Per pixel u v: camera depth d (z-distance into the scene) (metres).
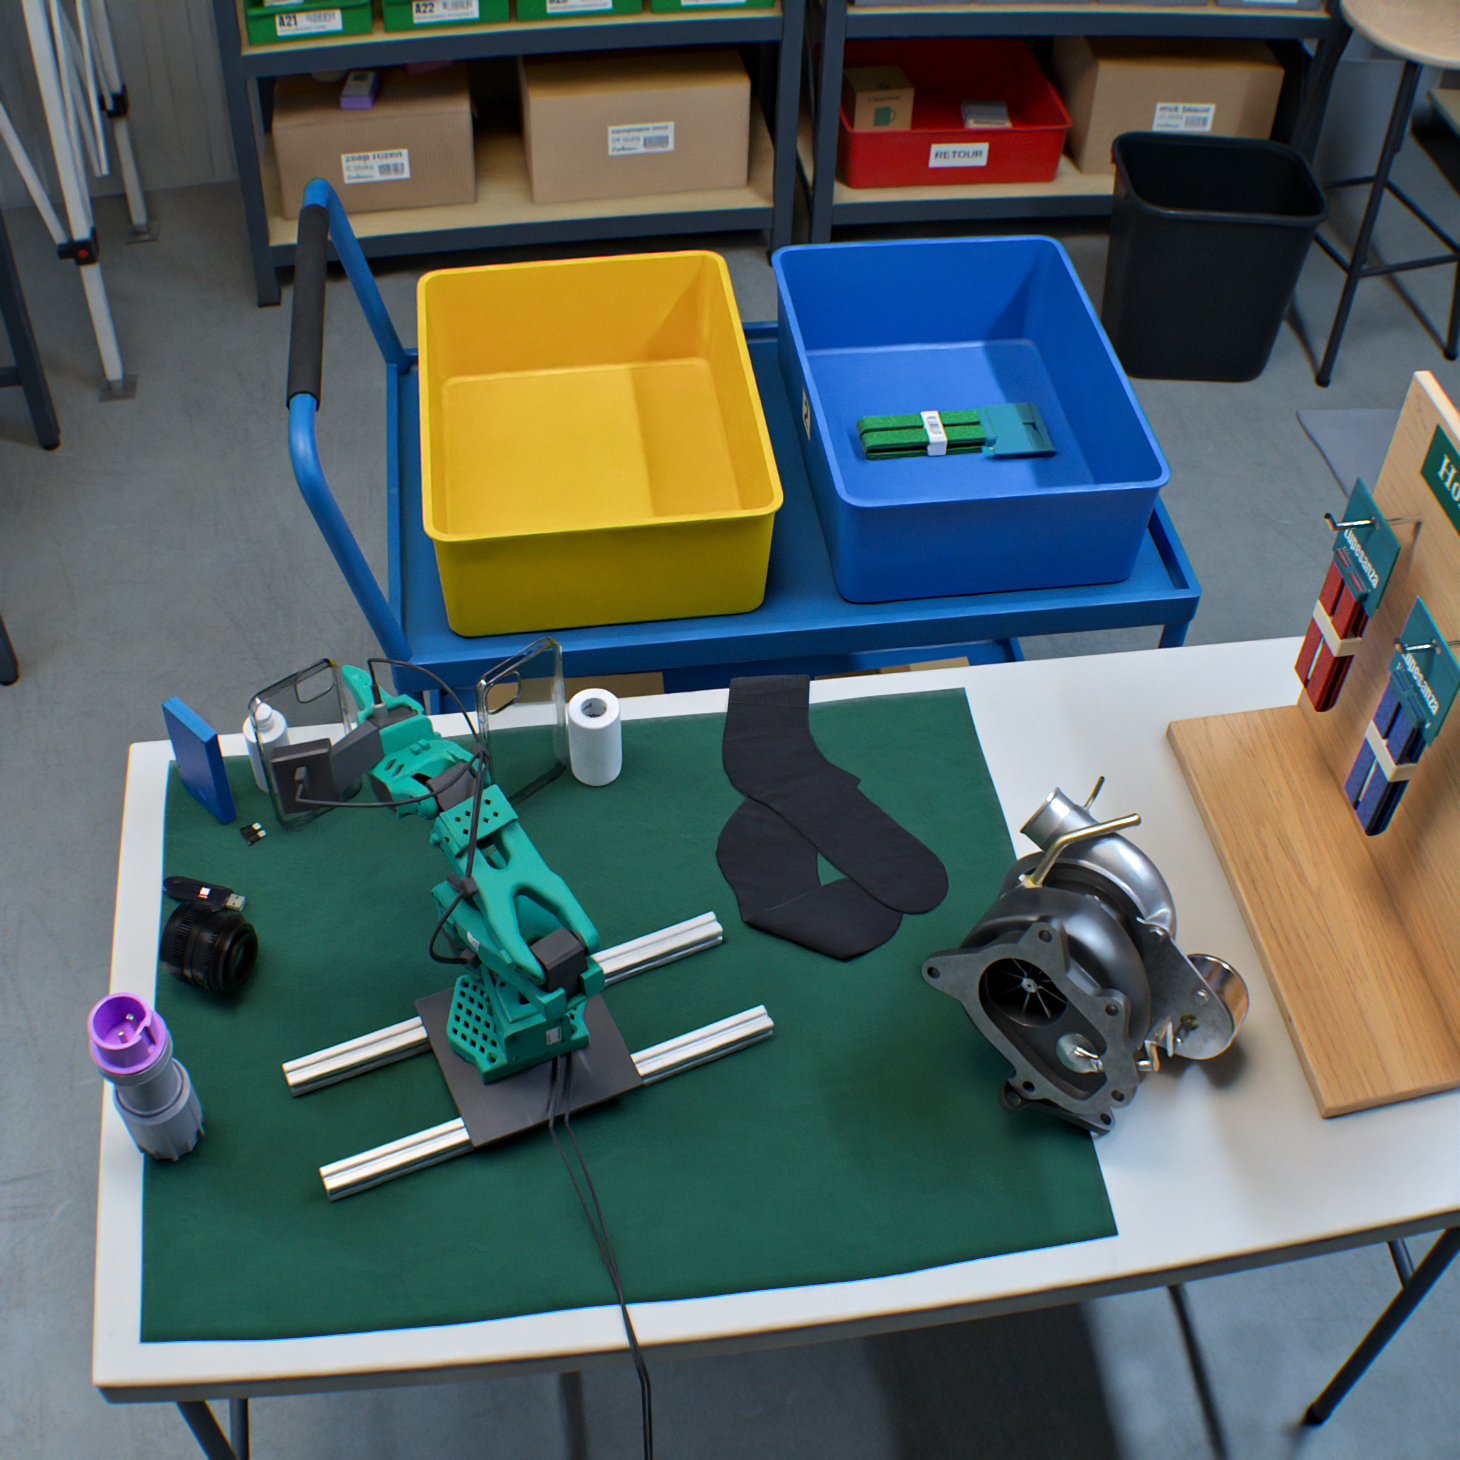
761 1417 1.894
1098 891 1.322
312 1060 1.324
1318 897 1.451
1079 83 3.292
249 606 2.698
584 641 1.677
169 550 2.777
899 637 1.721
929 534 1.678
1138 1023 1.252
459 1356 1.194
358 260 1.844
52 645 2.635
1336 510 2.913
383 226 3.159
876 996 1.401
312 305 1.596
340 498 2.863
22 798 2.438
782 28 2.947
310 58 2.852
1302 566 2.818
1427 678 1.255
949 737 1.580
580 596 1.675
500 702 2.248
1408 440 1.334
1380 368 3.184
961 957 1.269
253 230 3.083
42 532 2.800
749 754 1.558
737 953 1.426
